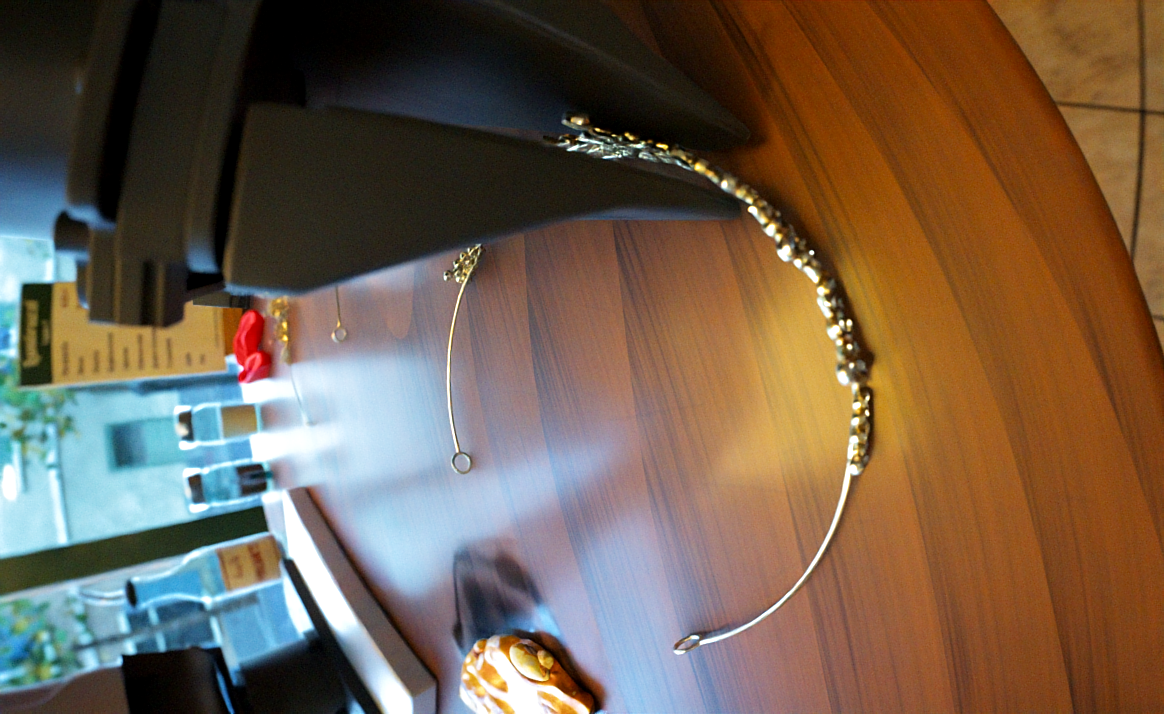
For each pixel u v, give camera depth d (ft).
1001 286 0.199
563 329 0.407
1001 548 0.198
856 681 0.250
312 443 0.946
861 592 0.252
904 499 0.237
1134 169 1.353
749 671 0.303
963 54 0.195
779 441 0.289
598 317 0.381
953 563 0.216
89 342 1.026
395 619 0.731
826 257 0.263
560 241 0.404
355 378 0.730
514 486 0.466
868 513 0.251
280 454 1.207
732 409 0.310
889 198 0.235
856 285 0.252
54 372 0.927
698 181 0.315
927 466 0.228
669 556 0.348
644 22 0.332
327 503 0.915
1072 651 0.165
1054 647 0.172
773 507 0.292
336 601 0.789
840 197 0.254
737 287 0.303
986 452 0.206
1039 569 0.183
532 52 0.198
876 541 0.247
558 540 0.429
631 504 0.370
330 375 0.819
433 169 0.165
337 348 0.782
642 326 0.354
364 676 0.751
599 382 0.384
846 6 0.234
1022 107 0.180
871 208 0.242
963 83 0.198
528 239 0.430
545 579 0.446
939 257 0.220
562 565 0.428
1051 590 0.178
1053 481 0.182
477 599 0.532
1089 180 0.164
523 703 0.457
